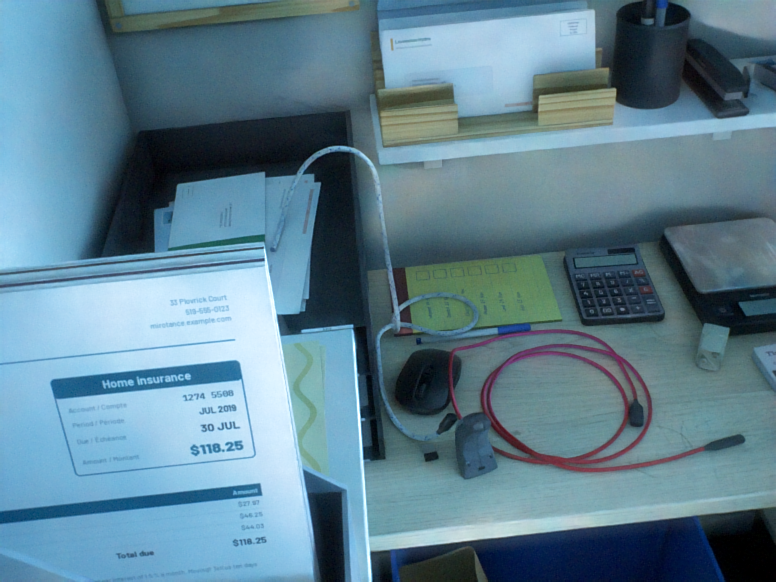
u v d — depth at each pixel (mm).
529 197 1226
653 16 1002
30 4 798
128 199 966
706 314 1098
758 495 910
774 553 1693
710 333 1055
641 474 938
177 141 1079
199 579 391
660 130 1006
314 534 449
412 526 905
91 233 907
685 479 929
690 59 1073
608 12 1072
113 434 359
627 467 942
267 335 346
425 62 1001
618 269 1199
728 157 1213
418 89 993
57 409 353
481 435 928
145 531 379
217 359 349
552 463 949
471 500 926
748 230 1213
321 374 682
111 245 884
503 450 976
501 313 1154
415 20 1016
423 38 992
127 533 379
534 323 1139
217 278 335
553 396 1036
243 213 995
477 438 932
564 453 968
